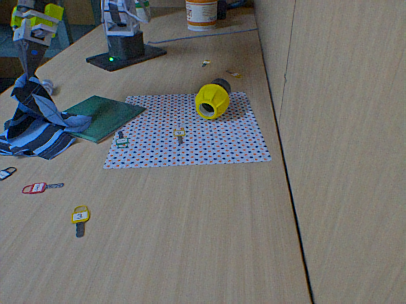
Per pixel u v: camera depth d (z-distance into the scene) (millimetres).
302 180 419
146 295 344
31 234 414
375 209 209
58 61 961
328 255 302
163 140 595
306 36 425
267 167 528
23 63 554
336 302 276
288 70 552
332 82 308
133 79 842
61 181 501
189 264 375
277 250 391
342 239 267
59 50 1388
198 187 488
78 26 1718
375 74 216
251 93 766
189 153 560
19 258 384
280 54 651
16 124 608
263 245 397
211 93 624
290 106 521
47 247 397
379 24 213
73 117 631
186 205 456
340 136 280
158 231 417
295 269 369
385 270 193
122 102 709
